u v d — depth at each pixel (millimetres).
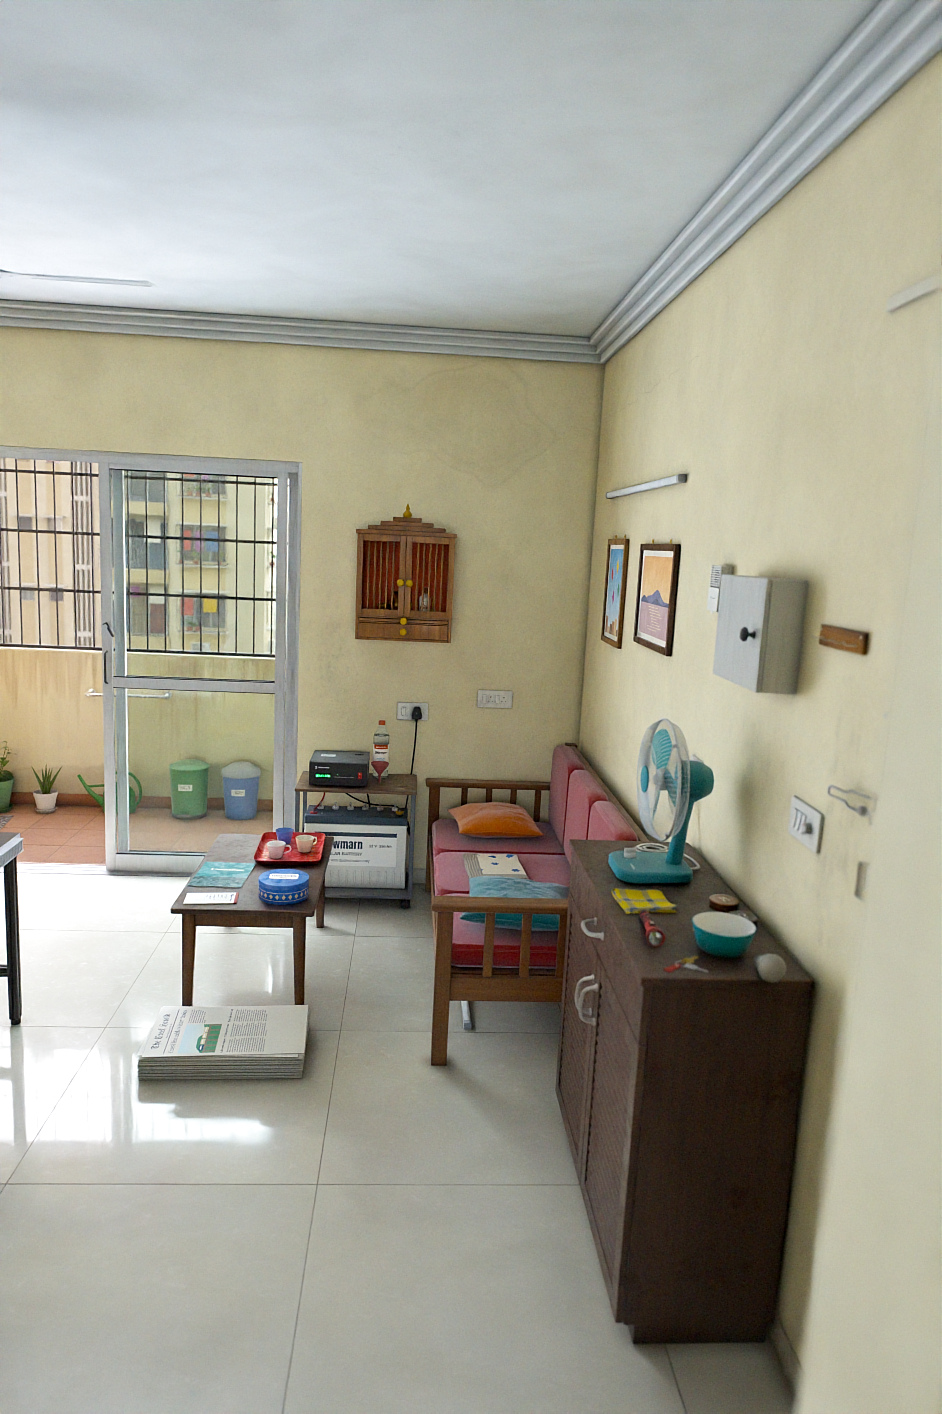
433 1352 2096
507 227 2981
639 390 3837
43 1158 2673
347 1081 3126
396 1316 2188
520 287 3662
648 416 3671
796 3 1706
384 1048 3340
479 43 1895
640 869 2533
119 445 4509
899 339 1765
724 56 1899
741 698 2531
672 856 2585
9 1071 3088
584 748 4735
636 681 3705
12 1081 3034
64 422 4476
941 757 516
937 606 526
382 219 2963
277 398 4517
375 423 4565
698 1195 2076
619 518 4123
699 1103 2037
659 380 3523
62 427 4479
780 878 2225
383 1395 1985
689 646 3019
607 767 4179
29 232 3274
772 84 2001
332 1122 2903
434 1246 2412
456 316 4180
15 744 5965
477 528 4681
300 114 2254
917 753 541
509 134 2307
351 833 4606
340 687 4775
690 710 2983
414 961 4044
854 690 1891
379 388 4538
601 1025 2394
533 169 2513
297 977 3533
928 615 535
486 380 4562
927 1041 520
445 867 4035
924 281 1663
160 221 3088
